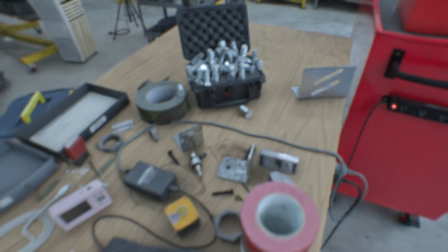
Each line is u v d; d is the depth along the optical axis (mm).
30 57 2572
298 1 3950
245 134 609
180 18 685
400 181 1112
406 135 954
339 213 1410
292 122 642
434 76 777
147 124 642
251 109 683
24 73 2630
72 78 2527
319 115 661
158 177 487
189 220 413
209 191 494
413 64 780
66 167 539
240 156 559
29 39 2927
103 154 568
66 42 2588
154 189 467
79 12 2609
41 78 2549
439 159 960
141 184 476
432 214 1163
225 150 573
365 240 1286
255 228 291
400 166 1059
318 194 486
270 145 583
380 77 855
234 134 611
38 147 561
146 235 429
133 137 599
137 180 483
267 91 745
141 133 612
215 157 558
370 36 867
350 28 3411
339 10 3982
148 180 482
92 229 431
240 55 698
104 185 503
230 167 537
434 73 771
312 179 512
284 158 502
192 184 506
